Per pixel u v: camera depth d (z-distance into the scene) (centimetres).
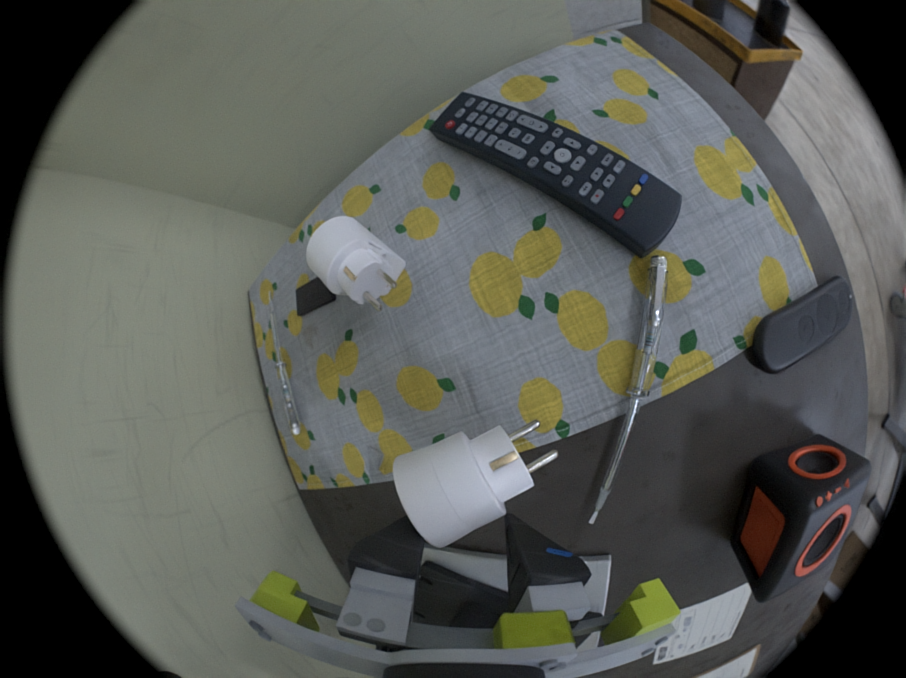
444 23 24.9
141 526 10.2
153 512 12.9
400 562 7.9
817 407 9.0
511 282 20.0
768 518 7.3
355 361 25.9
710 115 12.9
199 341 28.9
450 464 11.4
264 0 10.7
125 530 7.7
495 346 20.4
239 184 36.4
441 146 22.9
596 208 15.4
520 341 19.6
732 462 12.5
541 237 19.2
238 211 41.7
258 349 34.8
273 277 33.2
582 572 7.7
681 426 14.7
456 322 21.7
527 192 19.6
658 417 15.5
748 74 26.6
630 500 15.7
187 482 19.3
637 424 16.1
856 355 6.5
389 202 24.9
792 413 10.4
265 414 34.7
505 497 12.2
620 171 14.6
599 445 17.1
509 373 19.9
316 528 29.8
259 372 36.7
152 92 10.7
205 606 10.4
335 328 27.3
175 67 10.6
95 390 11.6
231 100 21.9
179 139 20.8
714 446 13.4
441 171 22.8
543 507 18.3
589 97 17.3
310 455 29.2
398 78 32.6
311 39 20.2
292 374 30.6
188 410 23.9
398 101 37.1
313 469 29.1
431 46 28.6
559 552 9.3
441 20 24.3
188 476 19.9
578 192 15.9
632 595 6.6
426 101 39.1
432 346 22.5
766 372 11.4
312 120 33.4
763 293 12.2
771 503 7.7
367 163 26.4
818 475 5.0
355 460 25.9
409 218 23.8
